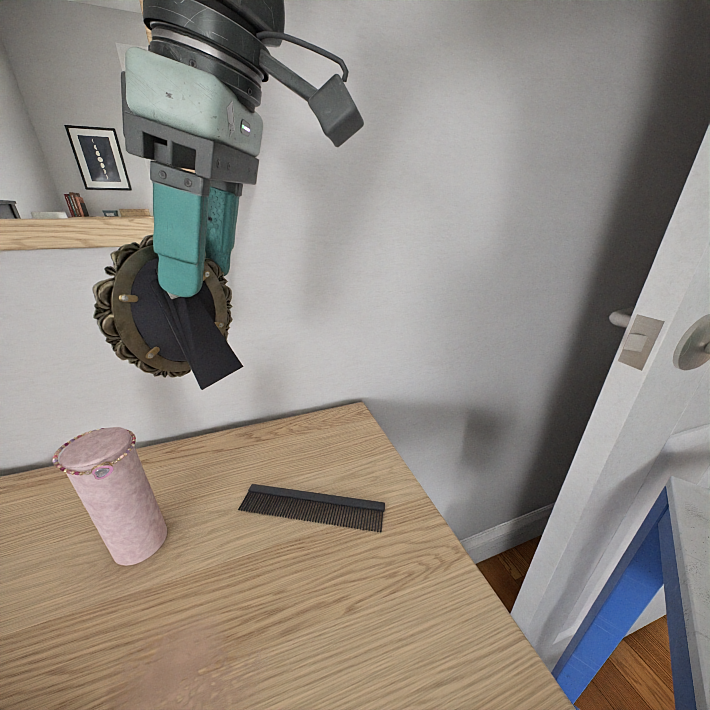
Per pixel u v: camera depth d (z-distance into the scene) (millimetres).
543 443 888
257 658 239
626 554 425
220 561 305
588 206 589
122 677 229
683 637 249
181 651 242
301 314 479
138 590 282
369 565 302
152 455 438
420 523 343
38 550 315
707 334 311
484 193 503
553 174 534
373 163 426
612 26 464
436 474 770
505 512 980
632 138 561
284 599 275
